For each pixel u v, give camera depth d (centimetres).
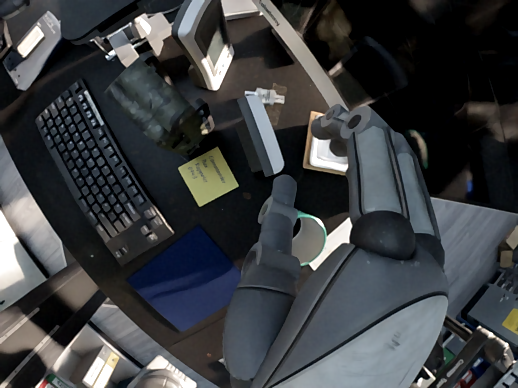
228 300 37.9
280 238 10.2
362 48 13.3
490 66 6.2
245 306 6.6
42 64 24.4
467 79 7.9
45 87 26.6
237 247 36.7
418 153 15.2
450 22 6.6
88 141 28.3
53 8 23.4
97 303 66.0
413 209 6.1
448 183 13.7
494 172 9.2
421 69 10.3
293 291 7.6
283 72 33.1
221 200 35.1
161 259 34.8
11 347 28.7
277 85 33.3
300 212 29.5
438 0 6.3
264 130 19.1
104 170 29.5
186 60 30.4
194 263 35.8
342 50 15.2
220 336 39.4
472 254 153.4
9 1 13.7
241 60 31.8
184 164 32.5
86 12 14.0
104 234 31.1
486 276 168.3
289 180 13.2
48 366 33.8
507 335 106.1
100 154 29.2
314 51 18.4
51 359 36.0
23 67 22.7
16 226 91.1
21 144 27.3
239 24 30.5
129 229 32.3
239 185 35.1
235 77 32.1
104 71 28.4
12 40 22.7
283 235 10.4
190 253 35.4
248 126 19.0
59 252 98.8
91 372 81.0
